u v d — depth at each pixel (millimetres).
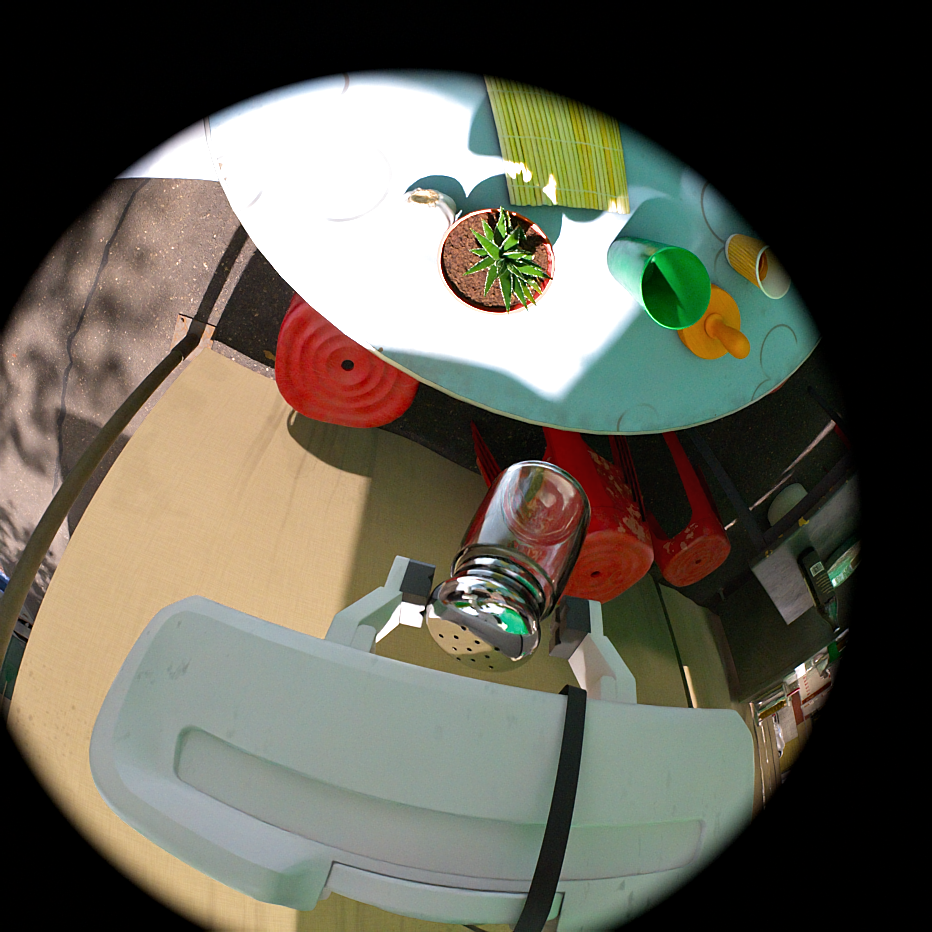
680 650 1689
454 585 125
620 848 66
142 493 708
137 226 723
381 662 104
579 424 438
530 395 414
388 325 360
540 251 246
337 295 335
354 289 331
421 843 70
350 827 72
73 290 816
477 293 278
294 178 242
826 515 529
